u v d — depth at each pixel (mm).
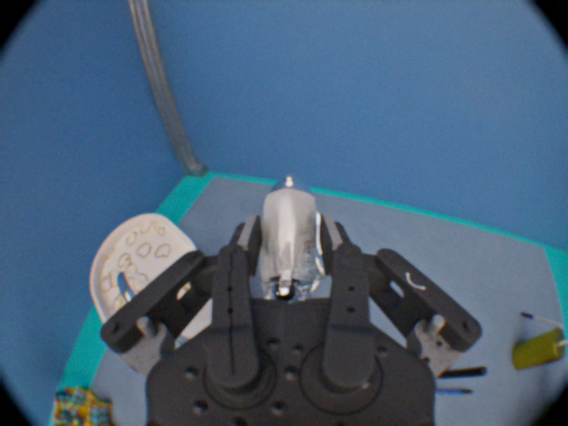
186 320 74
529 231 350
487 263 352
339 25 244
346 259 82
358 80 316
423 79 263
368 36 243
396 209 495
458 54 193
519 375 142
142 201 485
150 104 420
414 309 61
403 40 224
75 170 269
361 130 396
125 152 393
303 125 432
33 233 185
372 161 444
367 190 514
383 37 235
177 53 346
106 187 361
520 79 145
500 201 353
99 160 325
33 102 129
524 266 313
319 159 491
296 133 454
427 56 227
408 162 408
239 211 519
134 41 283
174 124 491
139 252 203
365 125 384
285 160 527
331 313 52
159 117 466
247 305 55
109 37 217
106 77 265
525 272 300
